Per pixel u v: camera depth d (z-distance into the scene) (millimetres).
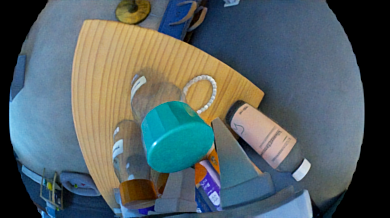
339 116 73
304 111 182
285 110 234
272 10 213
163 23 573
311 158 140
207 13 566
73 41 378
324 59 101
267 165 255
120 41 90
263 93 275
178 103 55
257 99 272
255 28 302
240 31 366
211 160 245
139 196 66
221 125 85
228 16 416
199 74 156
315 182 101
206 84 171
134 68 114
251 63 335
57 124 553
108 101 117
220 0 457
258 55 308
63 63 407
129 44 96
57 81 430
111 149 153
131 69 113
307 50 149
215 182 242
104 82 104
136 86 78
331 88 97
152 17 586
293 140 119
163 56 122
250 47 334
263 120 167
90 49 76
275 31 234
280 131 140
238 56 383
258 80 314
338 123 75
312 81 155
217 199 217
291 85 217
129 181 75
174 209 53
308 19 94
